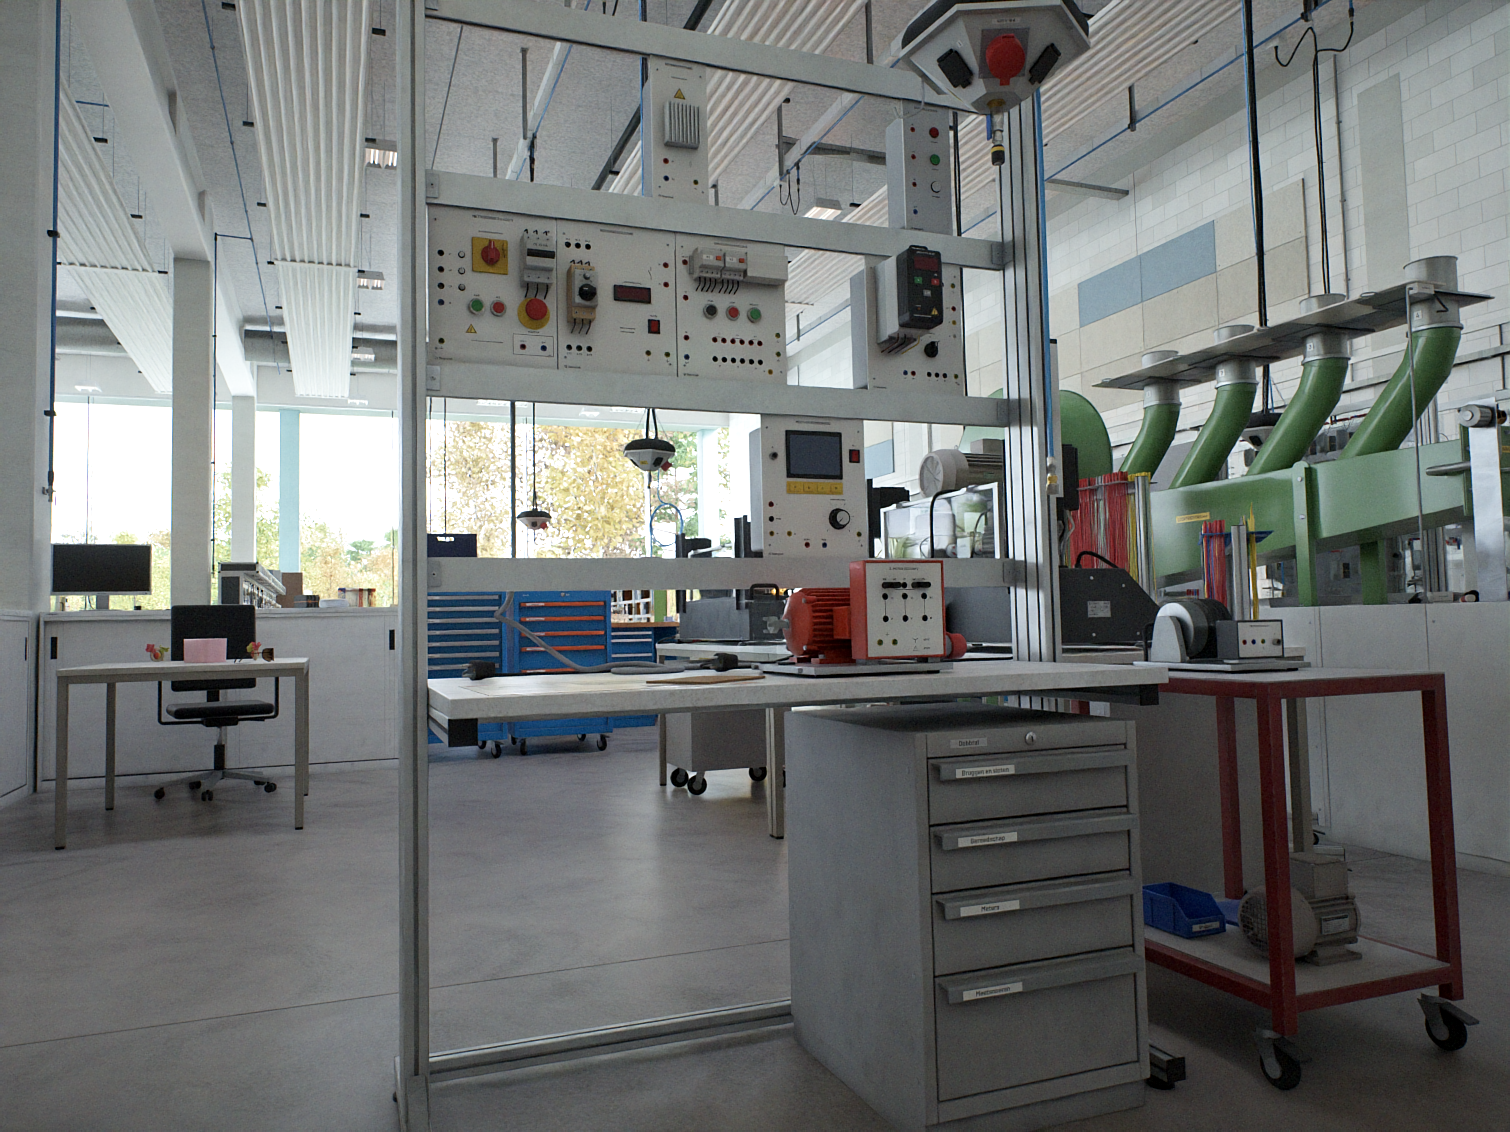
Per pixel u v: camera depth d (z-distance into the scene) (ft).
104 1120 6.211
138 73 31.882
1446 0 32.045
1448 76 31.986
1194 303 41.261
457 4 6.457
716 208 6.983
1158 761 9.007
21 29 20.035
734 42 7.103
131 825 15.980
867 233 7.376
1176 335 42.141
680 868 12.337
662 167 6.892
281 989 8.436
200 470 47.242
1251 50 18.988
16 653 18.674
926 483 19.745
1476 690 11.354
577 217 6.643
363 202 48.415
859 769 6.266
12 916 10.856
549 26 6.655
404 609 5.820
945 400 7.518
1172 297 42.343
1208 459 16.002
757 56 7.158
